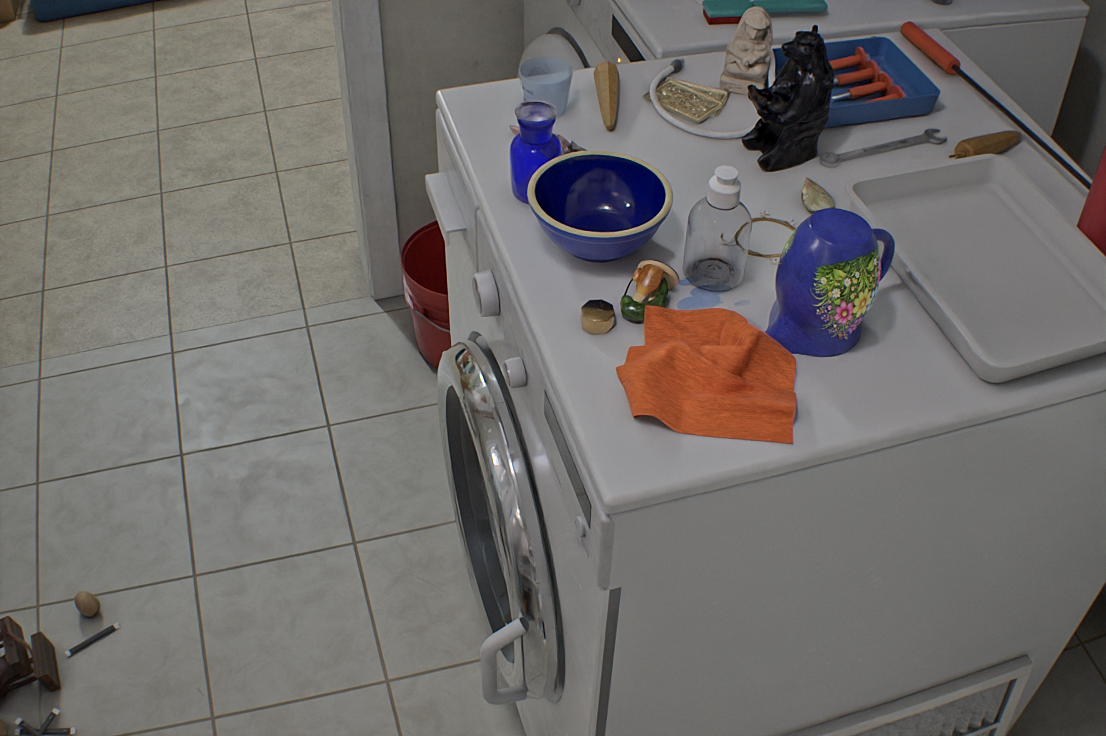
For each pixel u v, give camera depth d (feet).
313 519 7.231
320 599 6.808
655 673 4.082
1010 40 5.585
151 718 6.200
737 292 3.928
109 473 7.460
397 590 6.865
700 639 4.001
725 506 3.470
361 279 8.845
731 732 4.644
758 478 3.422
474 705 6.325
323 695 6.349
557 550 4.168
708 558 3.645
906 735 5.097
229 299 8.678
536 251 4.070
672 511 3.408
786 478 3.463
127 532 7.121
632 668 4.006
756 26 4.547
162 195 9.614
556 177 4.088
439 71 7.567
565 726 4.756
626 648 3.895
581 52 6.347
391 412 7.883
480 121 4.648
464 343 4.931
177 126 10.362
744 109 4.737
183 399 7.945
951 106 4.805
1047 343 3.752
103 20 11.876
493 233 4.166
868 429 3.490
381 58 7.310
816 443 3.450
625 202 4.137
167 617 6.683
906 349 3.739
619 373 3.607
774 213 4.241
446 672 6.473
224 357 8.241
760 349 3.625
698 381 3.600
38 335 8.387
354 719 6.246
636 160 4.083
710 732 4.582
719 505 3.457
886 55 5.010
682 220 4.203
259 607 6.756
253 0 12.102
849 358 3.708
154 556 6.996
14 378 8.068
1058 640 5.105
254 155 10.018
